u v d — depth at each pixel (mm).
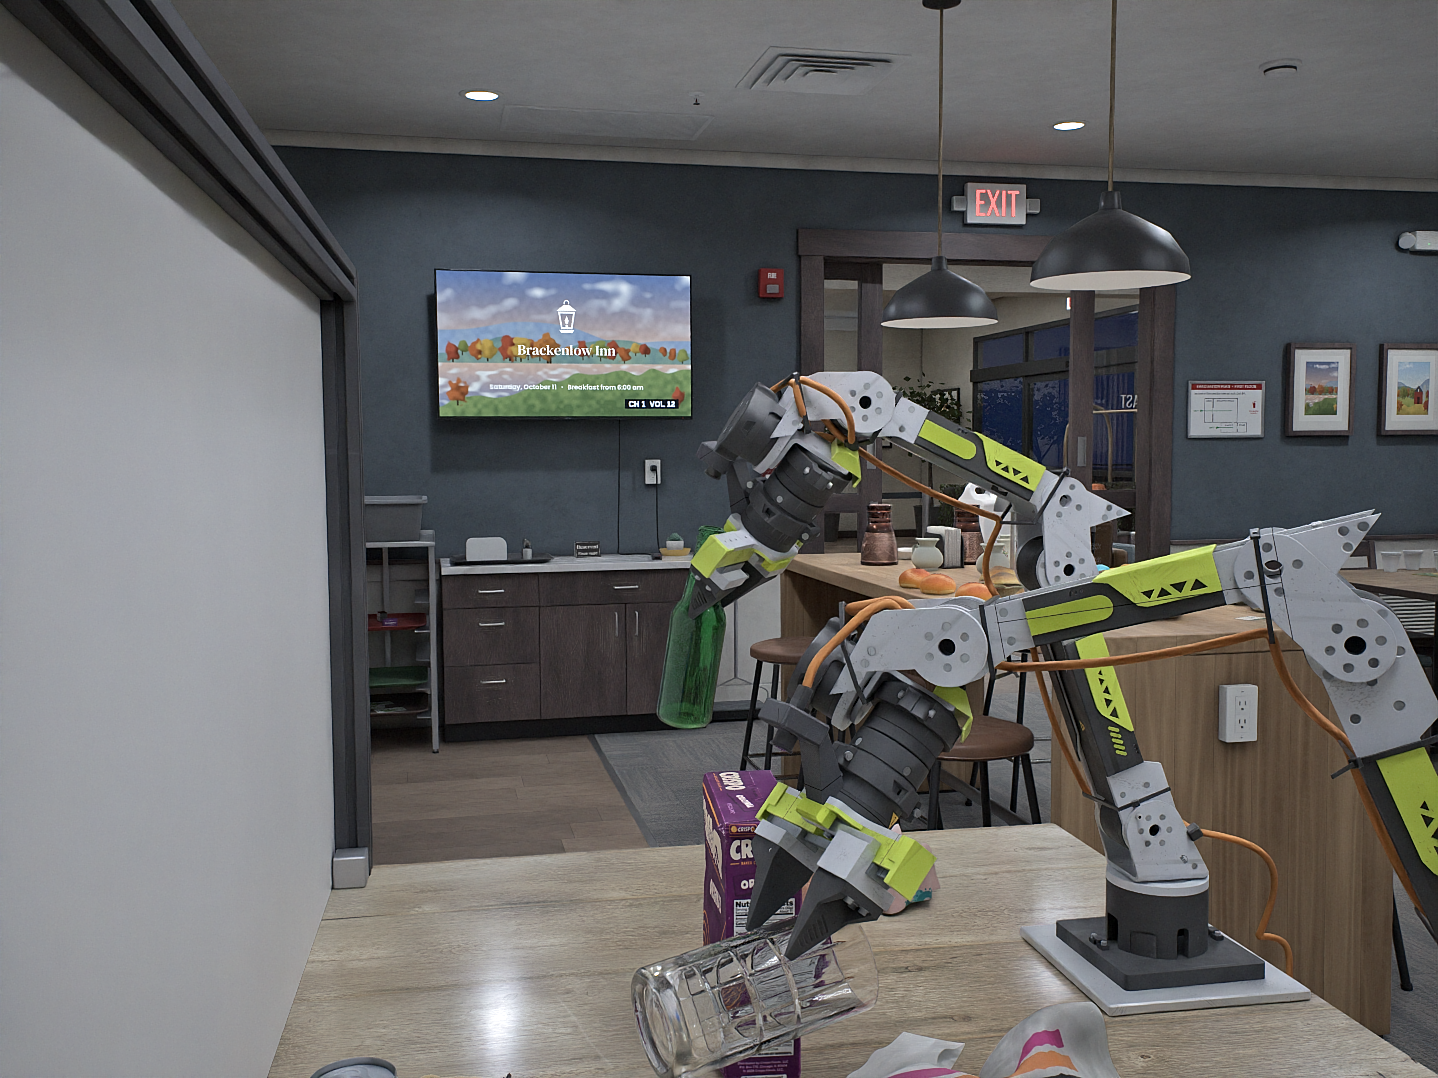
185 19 4436
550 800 4928
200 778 836
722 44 4712
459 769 5415
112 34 547
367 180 6046
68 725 576
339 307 1525
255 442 1061
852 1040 1127
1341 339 7229
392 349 6119
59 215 579
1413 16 4510
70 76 600
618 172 6297
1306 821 2855
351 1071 827
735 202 6433
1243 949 1261
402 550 6190
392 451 6150
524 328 6118
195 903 817
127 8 544
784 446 1157
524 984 1248
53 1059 552
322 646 1470
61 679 567
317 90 5299
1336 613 795
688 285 6276
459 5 4291
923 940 1351
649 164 6327
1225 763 2802
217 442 909
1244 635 881
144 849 699
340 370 1530
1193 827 1242
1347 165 6893
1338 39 4748
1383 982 2924
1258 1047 1114
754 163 6423
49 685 552
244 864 982
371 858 1591
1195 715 2778
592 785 5141
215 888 877
